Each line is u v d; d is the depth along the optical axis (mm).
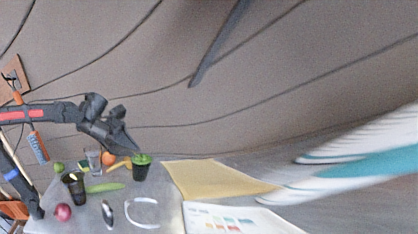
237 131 418
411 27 325
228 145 451
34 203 482
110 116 298
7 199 1555
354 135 334
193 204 379
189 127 447
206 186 410
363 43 330
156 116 465
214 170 445
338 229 259
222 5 302
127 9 316
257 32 317
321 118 393
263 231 273
